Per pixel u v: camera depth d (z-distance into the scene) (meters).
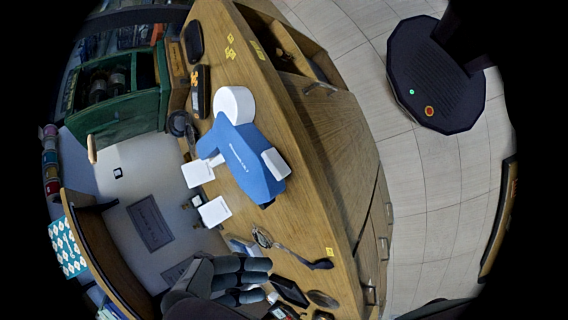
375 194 0.503
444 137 0.518
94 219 0.207
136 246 0.341
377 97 0.749
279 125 0.199
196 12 0.227
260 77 0.189
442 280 0.537
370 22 0.545
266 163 0.195
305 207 0.219
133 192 0.394
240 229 0.415
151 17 0.187
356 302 0.217
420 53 0.333
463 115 0.282
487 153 0.262
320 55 0.789
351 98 0.644
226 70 0.228
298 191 0.217
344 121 0.431
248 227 0.372
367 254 0.341
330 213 0.208
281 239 0.292
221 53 0.221
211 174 0.393
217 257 0.088
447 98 0.324
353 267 0.228
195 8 0.224
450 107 0.327
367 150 0.560
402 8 0.343
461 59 0.165
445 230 0.578
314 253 0.242
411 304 0.798
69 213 0.089
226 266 0.088
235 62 0.208
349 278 0.211
